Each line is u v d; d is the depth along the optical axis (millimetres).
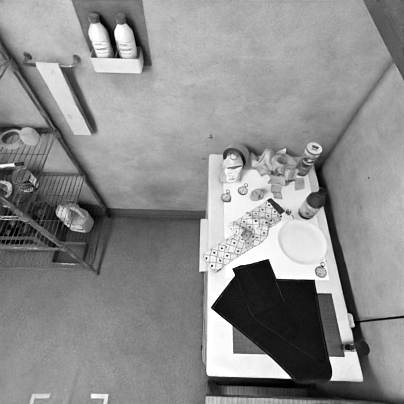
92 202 1990
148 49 957
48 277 1901
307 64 997
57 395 1574
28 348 1687
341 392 1262
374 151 1063
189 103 1171
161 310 1806
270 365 930
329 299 1039
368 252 1082
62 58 1001
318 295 1046
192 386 1601
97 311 1796
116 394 1577
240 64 1004
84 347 1692
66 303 1818
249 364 931
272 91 1105
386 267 978
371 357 1053
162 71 1038
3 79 1089
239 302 1028
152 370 1637
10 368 1637
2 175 1703
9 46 971
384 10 623
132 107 1197
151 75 1054
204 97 1141
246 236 1108
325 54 963
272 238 1161
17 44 963
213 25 886
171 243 2040
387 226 978
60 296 1840
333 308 1023
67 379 1611
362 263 1120
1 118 1275
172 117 1244
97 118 1259
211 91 1113
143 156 1501
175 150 1450
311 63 994
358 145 1172
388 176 980
